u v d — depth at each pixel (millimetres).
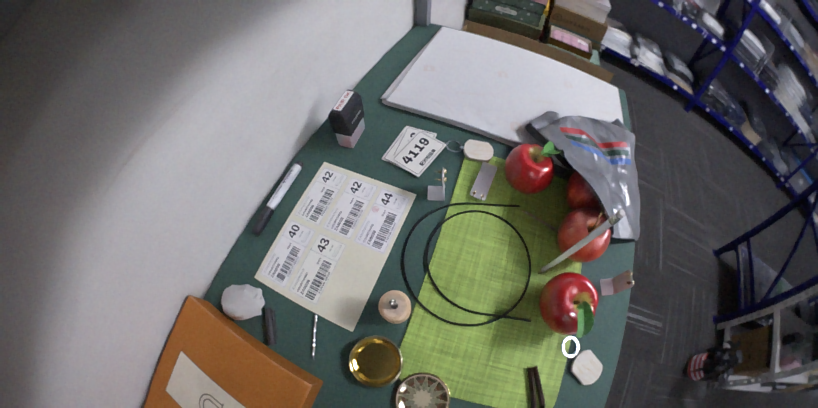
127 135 172
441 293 348
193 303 287
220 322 281
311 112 460
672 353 923
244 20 250
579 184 363
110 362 169
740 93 1576
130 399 191
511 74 556
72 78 92
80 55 91
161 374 232
